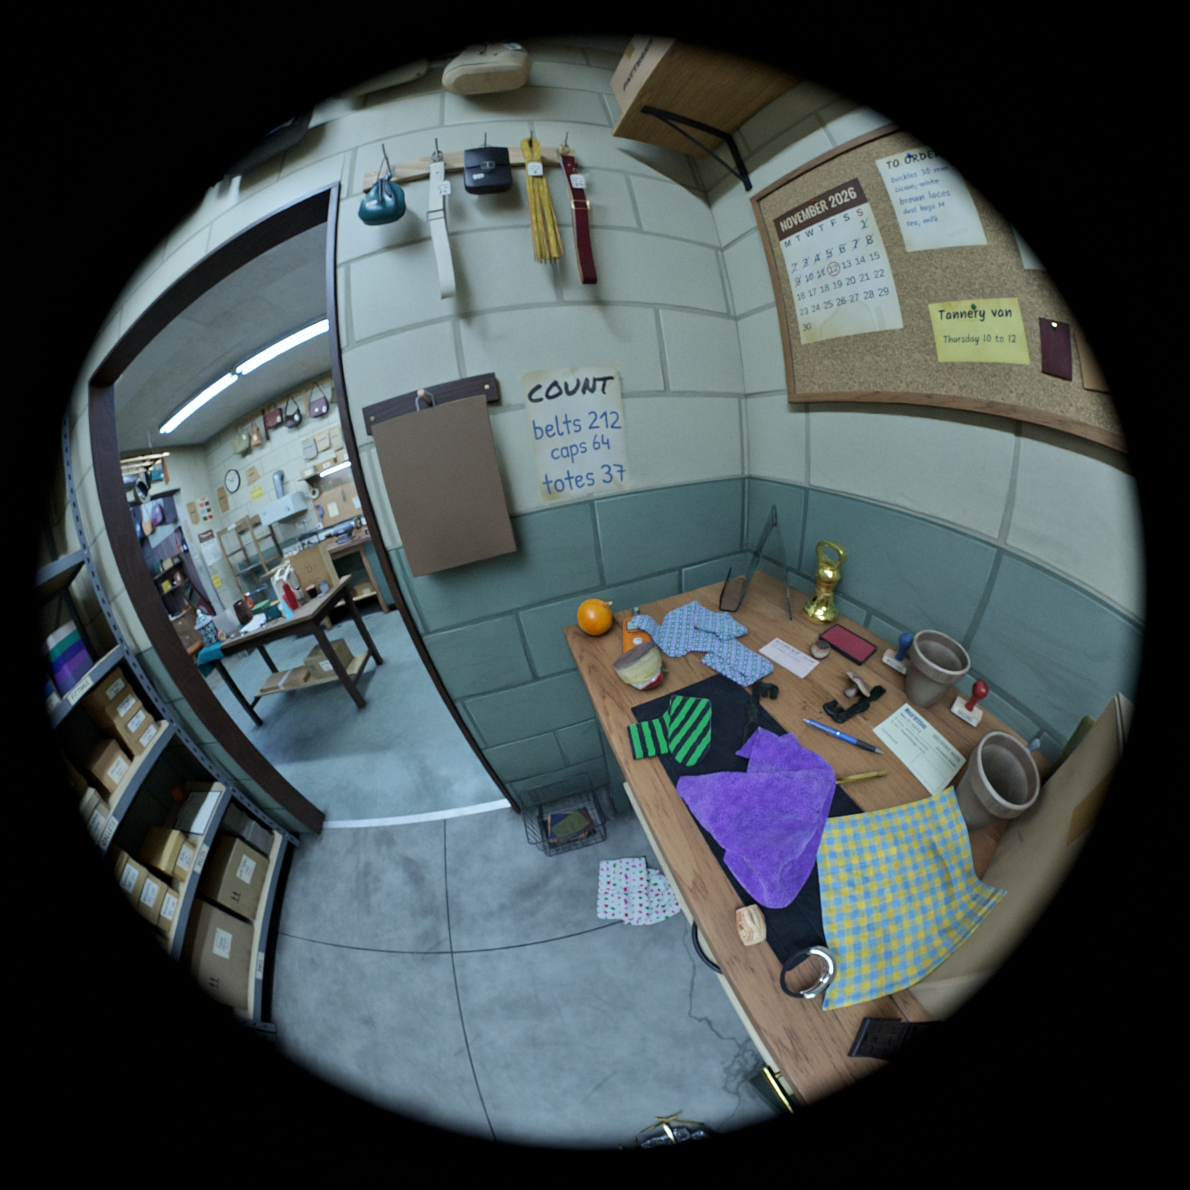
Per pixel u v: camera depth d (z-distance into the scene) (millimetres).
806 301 377
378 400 467
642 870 791
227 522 2323
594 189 354
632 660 480
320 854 777
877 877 155
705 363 620
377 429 453
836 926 132
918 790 214
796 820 241
